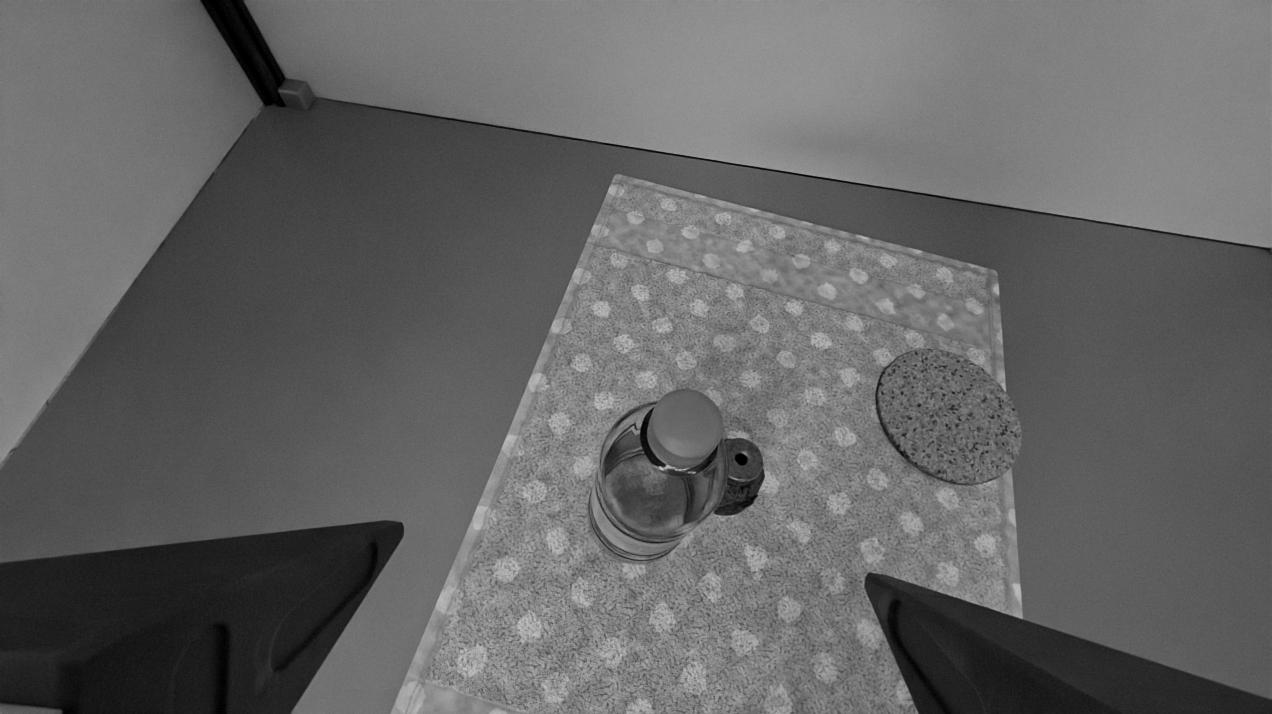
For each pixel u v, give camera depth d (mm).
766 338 400
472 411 360
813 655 303
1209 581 344
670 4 378
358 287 399
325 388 360
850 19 371
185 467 329
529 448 347
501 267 417
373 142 469
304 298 391
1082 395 403
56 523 309
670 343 392
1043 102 403
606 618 304
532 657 292
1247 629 332
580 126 479
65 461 325
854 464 359
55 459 325
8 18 292
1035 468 372
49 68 314
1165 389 411
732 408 371
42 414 337
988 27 363
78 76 330
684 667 295
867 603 318
